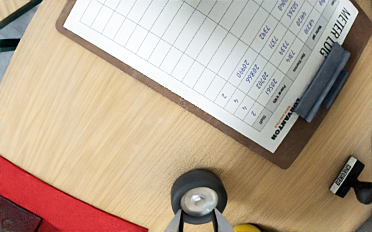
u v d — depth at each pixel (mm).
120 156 259
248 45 234
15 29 988
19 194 260
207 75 239
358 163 278
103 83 235
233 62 238
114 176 266
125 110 245
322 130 276
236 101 250
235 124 257
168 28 223
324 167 293
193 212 243
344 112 272
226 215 297
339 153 289
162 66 233
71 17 210
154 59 230
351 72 254
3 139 240
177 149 263
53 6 208
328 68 243
